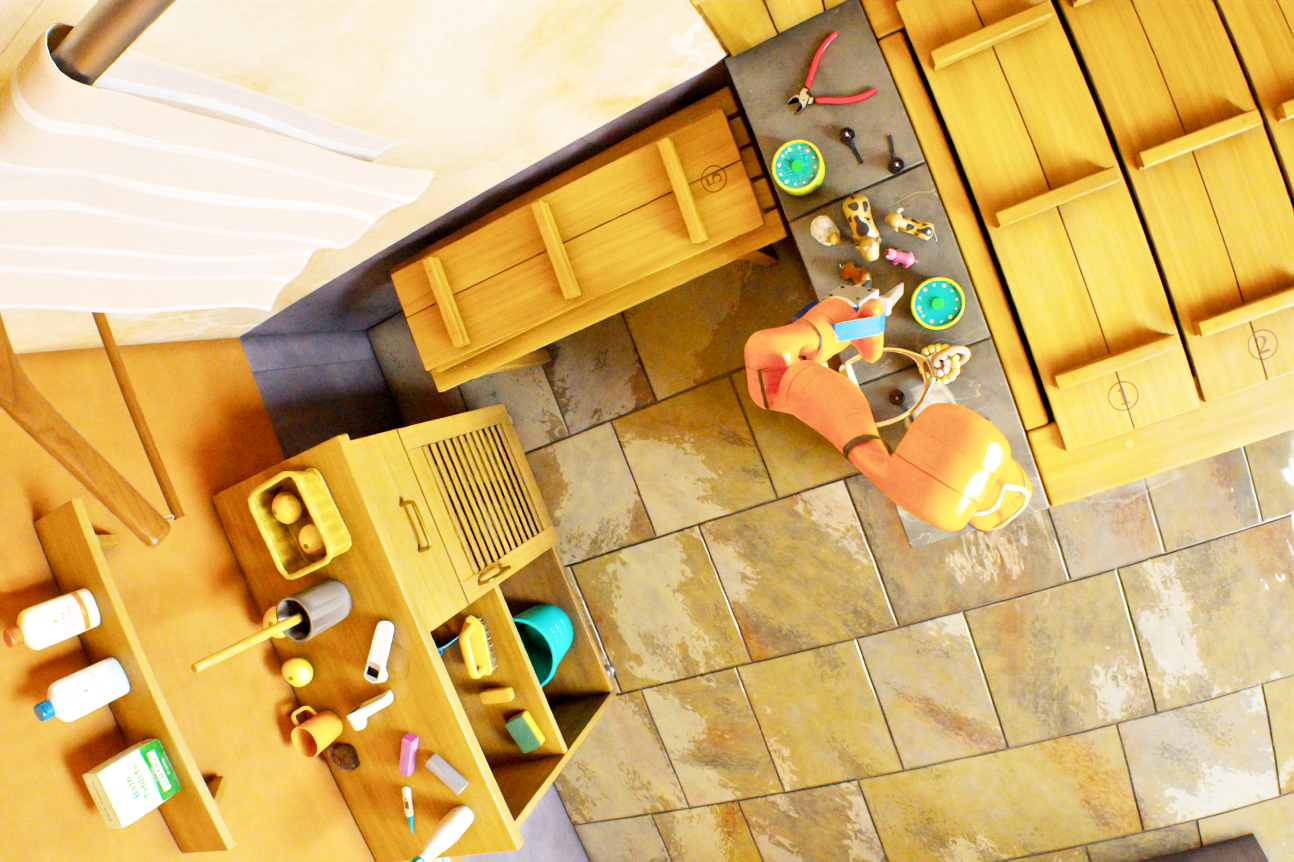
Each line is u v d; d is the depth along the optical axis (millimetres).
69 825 1087
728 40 1229
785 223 1837
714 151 1390
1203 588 1675
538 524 2029
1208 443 1179
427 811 1554
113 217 435
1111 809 1833
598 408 2084
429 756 1520
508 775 1819
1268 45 1026
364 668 1531
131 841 1175
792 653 2037
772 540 1995
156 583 1407
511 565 1856
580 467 2135
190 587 1475
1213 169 1092
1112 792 1825
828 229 1270
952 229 1257
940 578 1874
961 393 1295
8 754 1038
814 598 1987
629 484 2097
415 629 1467
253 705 1515
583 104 1298
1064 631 1798
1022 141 1178
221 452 1659
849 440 734
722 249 1479
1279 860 1703
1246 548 1629
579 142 1469
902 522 1367
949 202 1245
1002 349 1261
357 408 2138
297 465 1488
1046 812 1890
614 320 2022
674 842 2271
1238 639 1666
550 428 2143
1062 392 1230
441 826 1449
